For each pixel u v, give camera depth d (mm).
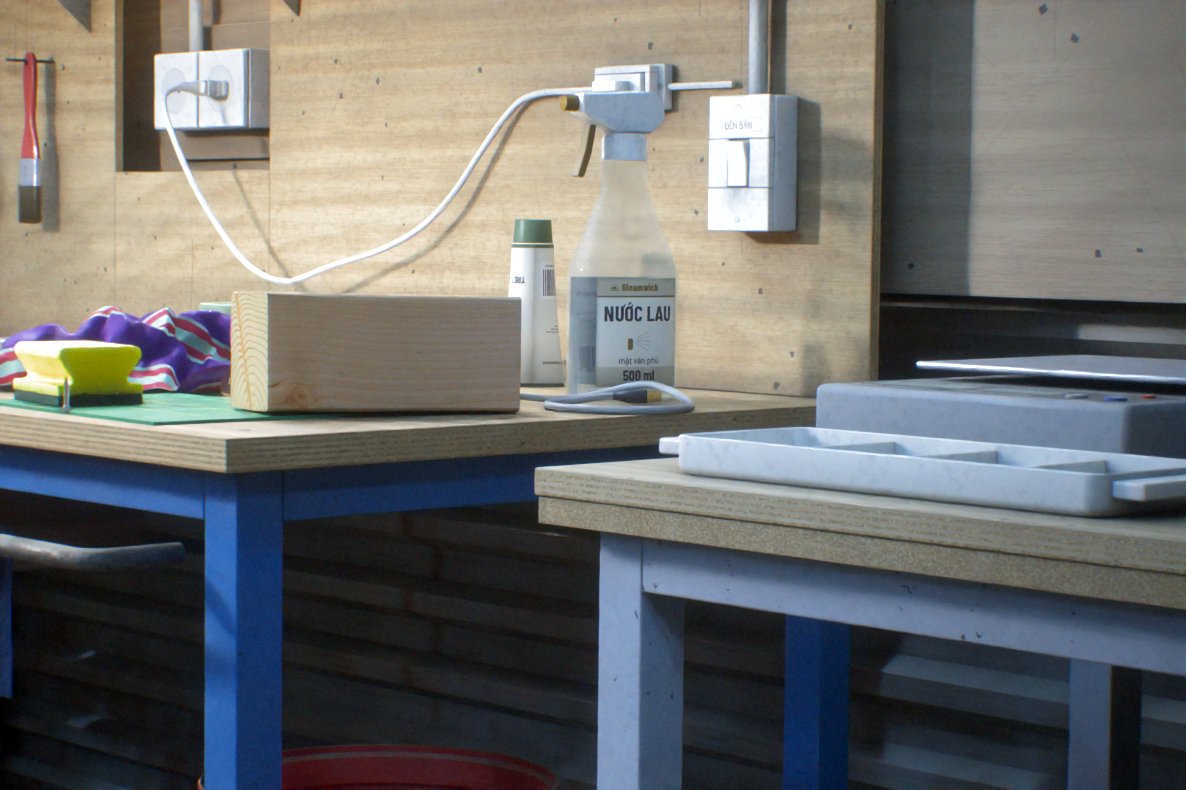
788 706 2303
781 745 2546
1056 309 2293
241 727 1874
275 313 1984
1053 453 1622
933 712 2427
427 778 2396
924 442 1696
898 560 1512
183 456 1854
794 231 2309
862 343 2257
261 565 1878
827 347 2286
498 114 2590
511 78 2574
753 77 2309
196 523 3290
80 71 3137
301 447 1858
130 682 3369
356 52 2751
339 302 2005
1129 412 1648
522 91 2563
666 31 2416
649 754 1722
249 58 2921
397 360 2026
